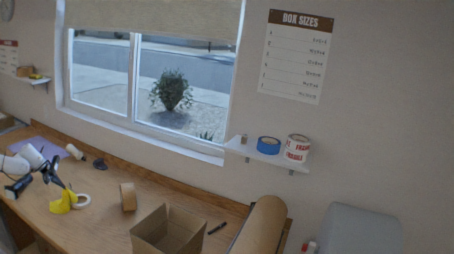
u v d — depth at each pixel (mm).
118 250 1082
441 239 1066
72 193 1279
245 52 1262
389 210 1162
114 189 1519
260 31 1208
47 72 1907
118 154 1776
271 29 1183
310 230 1361
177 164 1590
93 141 1854
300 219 1368
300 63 1172
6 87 2293
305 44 1142
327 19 1075
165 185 1632
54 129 2006
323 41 1107
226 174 1474
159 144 1634
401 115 1047
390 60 1013
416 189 1084
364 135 1137
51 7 1726
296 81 1200
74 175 1573
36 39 1884
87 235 1124
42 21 1804
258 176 1401
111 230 1193
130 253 1080
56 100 1943
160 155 1625
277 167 1346
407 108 1029
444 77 925
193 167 1549
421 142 1032
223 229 1334
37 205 1225
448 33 870
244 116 1347
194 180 1571
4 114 2054
